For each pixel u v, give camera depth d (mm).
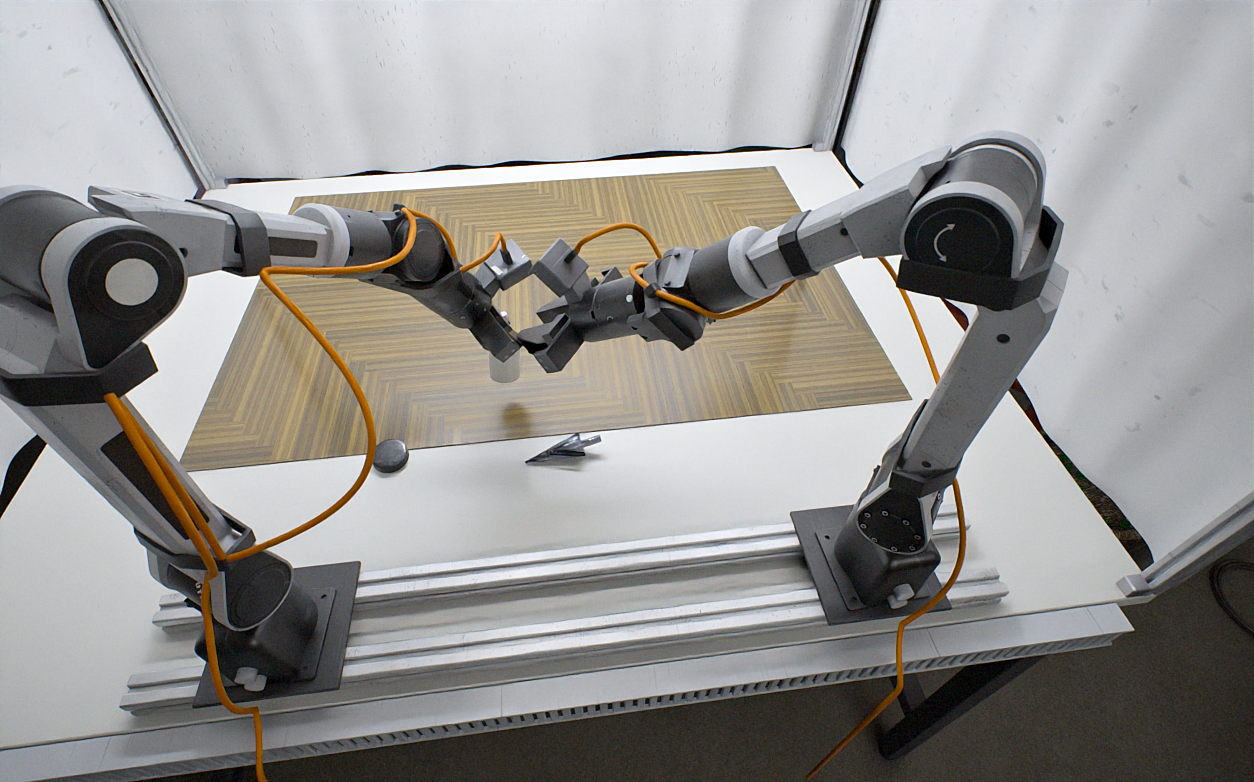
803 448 804
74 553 704
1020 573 688
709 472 779
